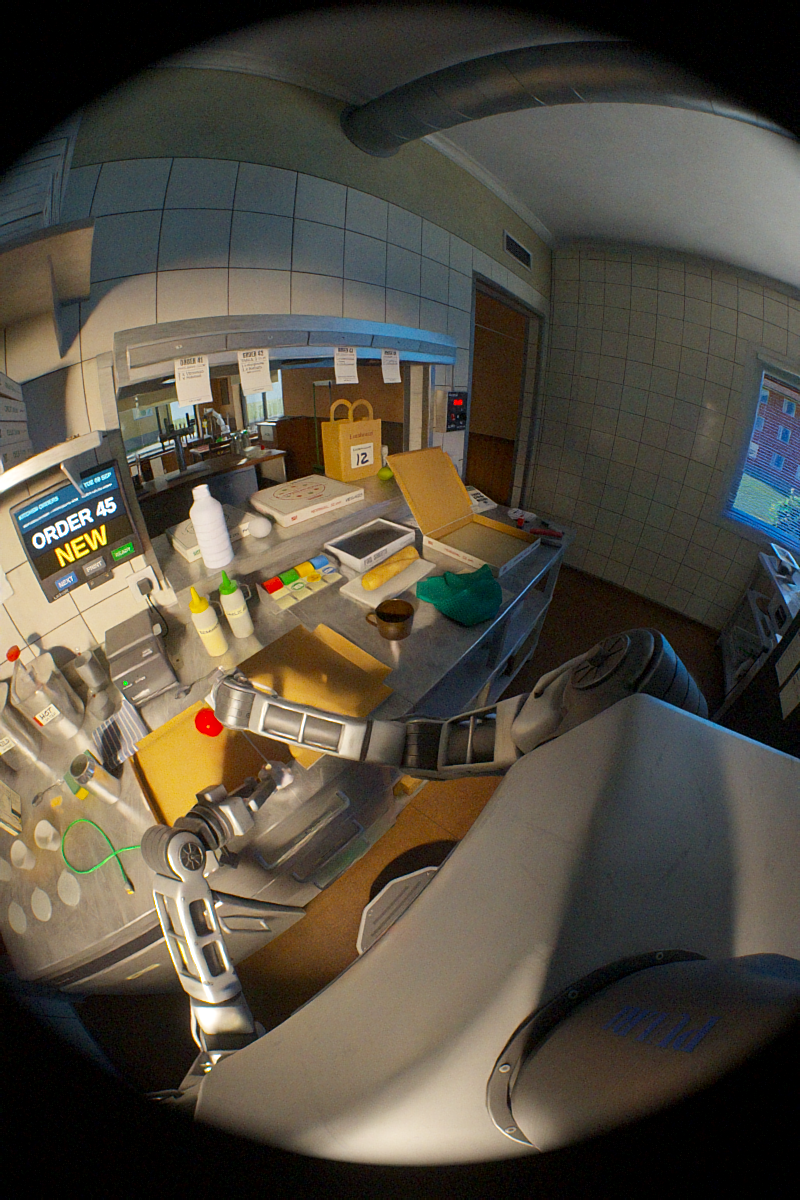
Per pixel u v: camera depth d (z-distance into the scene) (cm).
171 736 53.7
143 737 50.0
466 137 51.3
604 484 228.9
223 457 275.6
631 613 234.7
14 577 39.0
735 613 173.0
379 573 98.3
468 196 86.8
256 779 48.0
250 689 44.5
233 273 53.3
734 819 6.5
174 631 81.2
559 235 136.6
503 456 276.6
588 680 21.3
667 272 115.5
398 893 74.1
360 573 109.2
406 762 42.3
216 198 34.5
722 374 130.3
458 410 143.3
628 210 79.0
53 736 40.8
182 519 221.2
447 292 111.7
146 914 22.5
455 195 82.5
